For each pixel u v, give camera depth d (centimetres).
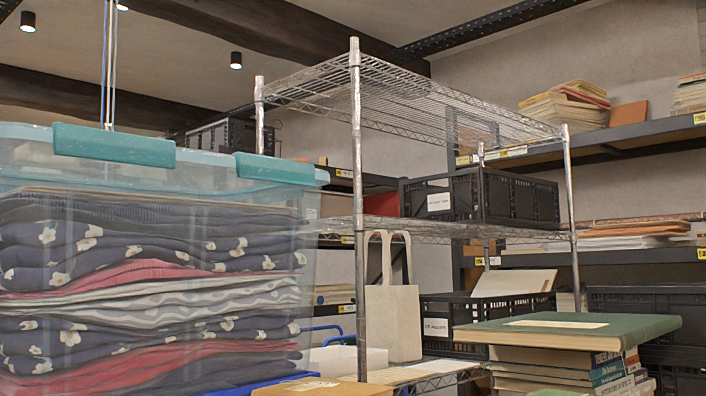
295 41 357.3
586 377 118.7
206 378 110.0
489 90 423.3
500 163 383.1
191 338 107.5
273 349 121.8
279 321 123.1
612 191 356.0
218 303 112.5
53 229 91.6
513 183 212.9
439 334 198.7
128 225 101.4
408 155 472.2
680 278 325.9
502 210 205.5
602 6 369.5
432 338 200.6
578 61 377.8
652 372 147.5
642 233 291.0
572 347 106.8
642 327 114.4
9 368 90.0
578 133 333.4
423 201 216.2
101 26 386.3
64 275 92.3
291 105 576.0
